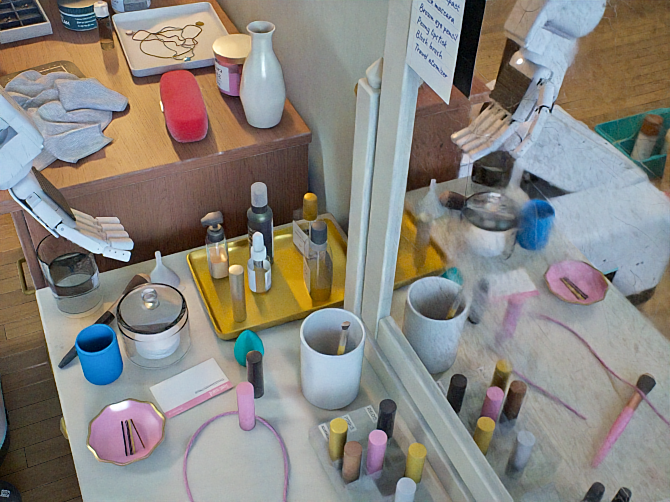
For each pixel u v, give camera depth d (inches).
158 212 47.88
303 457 35.75
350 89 42.18
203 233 50.54
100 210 45.99
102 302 42.39
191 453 35.72
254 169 48.83
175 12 58.48
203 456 35.62
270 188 50.42
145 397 37.91
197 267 44.38
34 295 83.07
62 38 55.60
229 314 41.83
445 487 34.62
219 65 49.19
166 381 38.57
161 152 46.00
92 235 37.71
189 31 56.62
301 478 34.96
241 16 57.51
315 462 35.58
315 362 35.37
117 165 44.95
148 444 35.66
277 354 40.12
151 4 59.90
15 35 54.85
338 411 37.66
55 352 39.77
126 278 43.78
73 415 37.02
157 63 53.16
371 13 37.40
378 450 33.20
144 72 51.75
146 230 48.41
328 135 47.14
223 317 41.66
